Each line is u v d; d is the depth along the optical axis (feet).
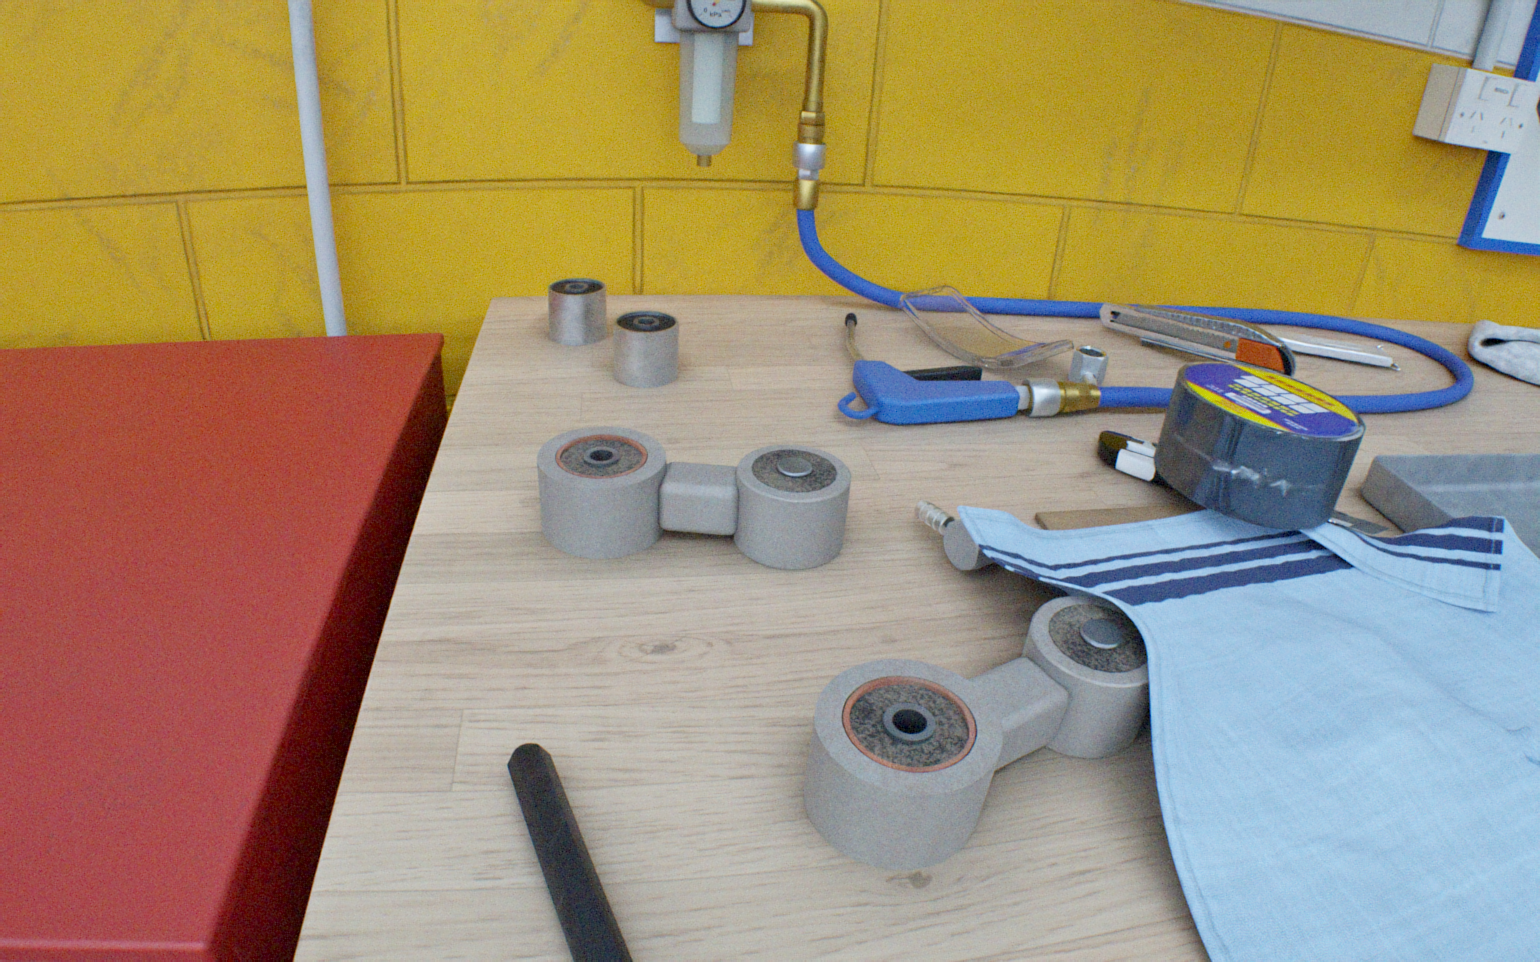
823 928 0.844
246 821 0.916
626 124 2.315
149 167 2.141
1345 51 2.468
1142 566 1.424
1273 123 2.560
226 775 0.968
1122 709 1.020
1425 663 1.203
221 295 2.349
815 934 0.837
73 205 2.147
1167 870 0.908
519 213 2.388
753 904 0.866
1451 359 2.502
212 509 1.475
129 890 0.813
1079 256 2.700
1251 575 1.409
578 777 1.005
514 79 2.209
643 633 1.247
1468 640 1.258
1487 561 1.353
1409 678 1.085
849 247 2.582
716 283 2.578
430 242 2.385
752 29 2.227
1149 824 0.968
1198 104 2.500
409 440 1.919
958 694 0.982
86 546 1.343
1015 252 2.663
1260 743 1.060
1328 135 2.605
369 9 2.058
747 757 1.052
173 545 1.370
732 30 2.026
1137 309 2.422
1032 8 2.301
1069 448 1.837
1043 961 0.811
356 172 2.255
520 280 2.482
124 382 1.924
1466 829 0.899
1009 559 1.313
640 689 1.146
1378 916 0.822
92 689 1.062
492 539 1.427
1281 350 2.149
